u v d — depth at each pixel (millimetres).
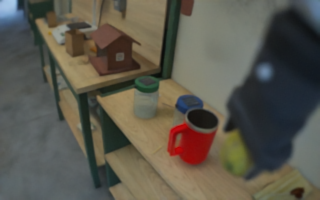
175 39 965
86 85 915
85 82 936
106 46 915
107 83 977
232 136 296
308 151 569
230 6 681
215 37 784
